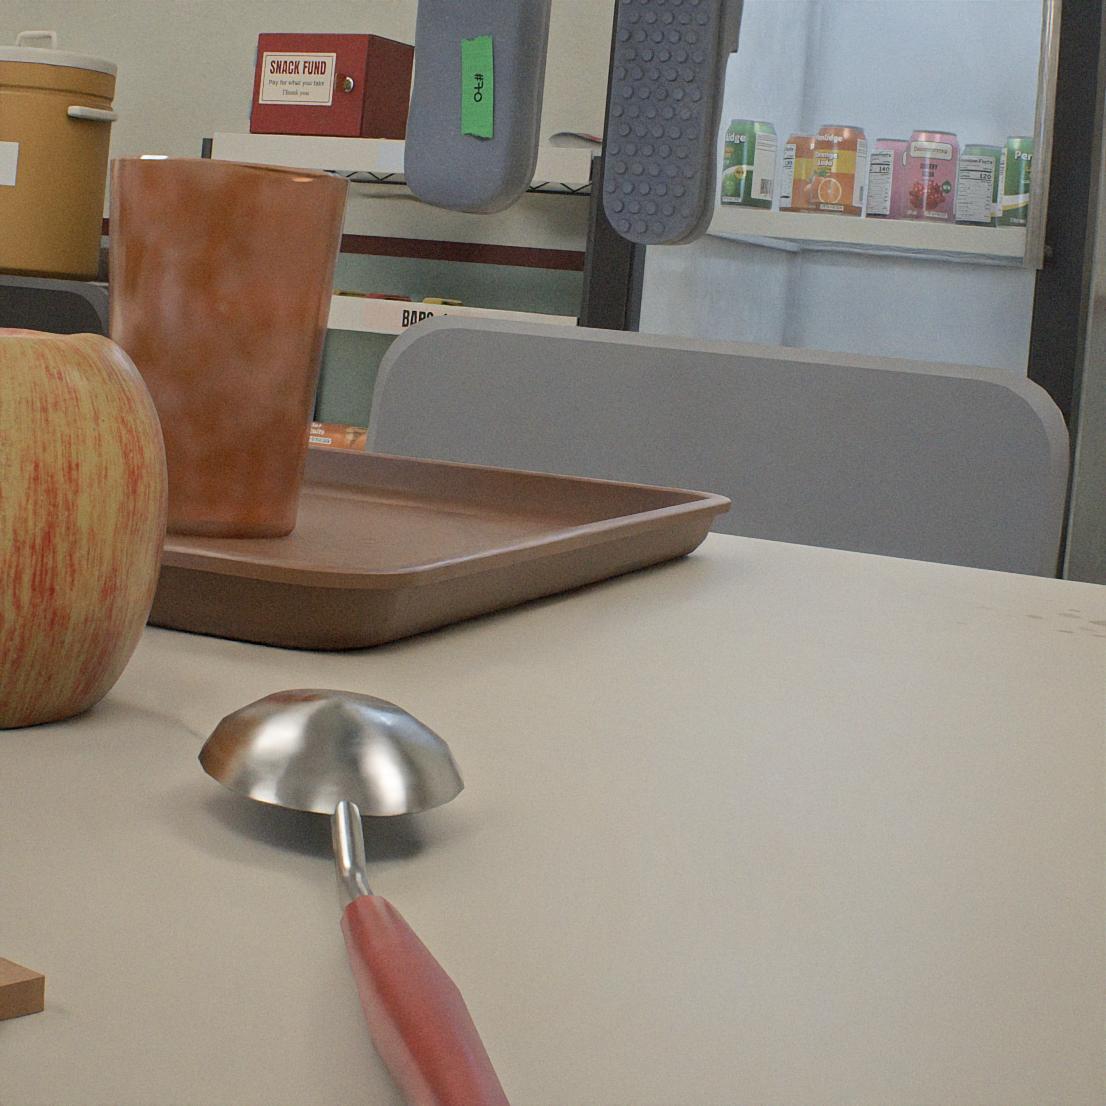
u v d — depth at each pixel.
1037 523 1.139
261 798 0.285
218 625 0.456
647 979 0.248
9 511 0.334
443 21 0.391
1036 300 2.294
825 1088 0.214
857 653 0.528
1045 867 0.318
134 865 0.274
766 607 0.602
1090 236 2.286
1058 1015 0.244
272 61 3.095
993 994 0.251
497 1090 0.166
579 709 0.420
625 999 0.239
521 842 0.309
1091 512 2.427
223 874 0.275
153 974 0.230
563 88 3.240
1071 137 2.269
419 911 0.267
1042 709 0.465
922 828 0.339
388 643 0.478
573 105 3.233
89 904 0.254
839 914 0.284
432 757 0.299
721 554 0.733
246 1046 0.211
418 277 3.357
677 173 0.468
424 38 0.393
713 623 0.560
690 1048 0.224
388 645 0.475
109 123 3.247
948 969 0.261
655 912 0.277
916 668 0.511
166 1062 0.203
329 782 0.284
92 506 0.345
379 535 0.657
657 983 0.246
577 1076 0.212
